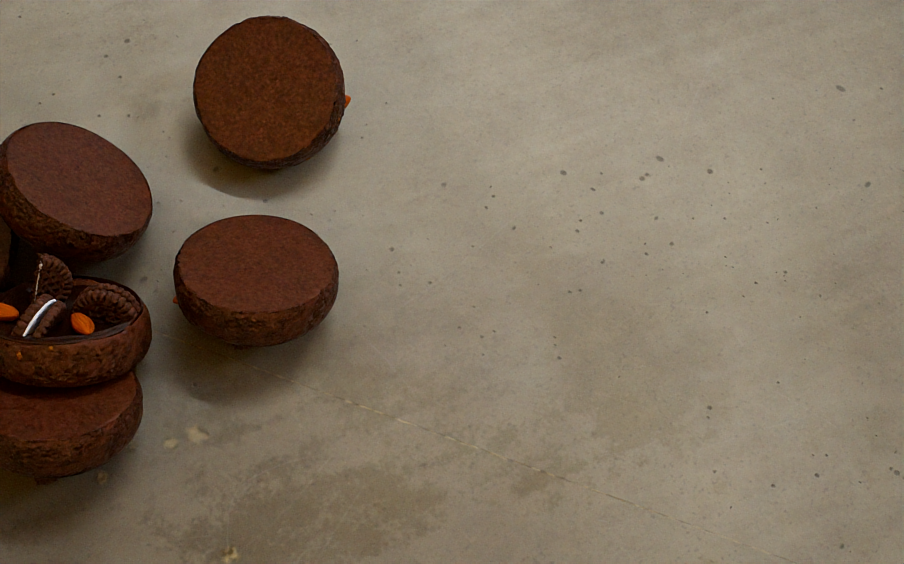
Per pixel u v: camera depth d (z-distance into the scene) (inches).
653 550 29.37
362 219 32.84
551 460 30.23
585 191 33.32
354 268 32.25
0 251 30.64
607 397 30.93
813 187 33.51
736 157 33.85
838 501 29.95
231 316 29.11
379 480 29.94
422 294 31.98
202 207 32.89
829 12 35.91
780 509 29.84
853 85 34.89
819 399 31.02
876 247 32.80
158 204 32.91
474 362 31.24
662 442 30.48
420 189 33.25
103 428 28.00
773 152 33.94
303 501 29.69
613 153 33.83
